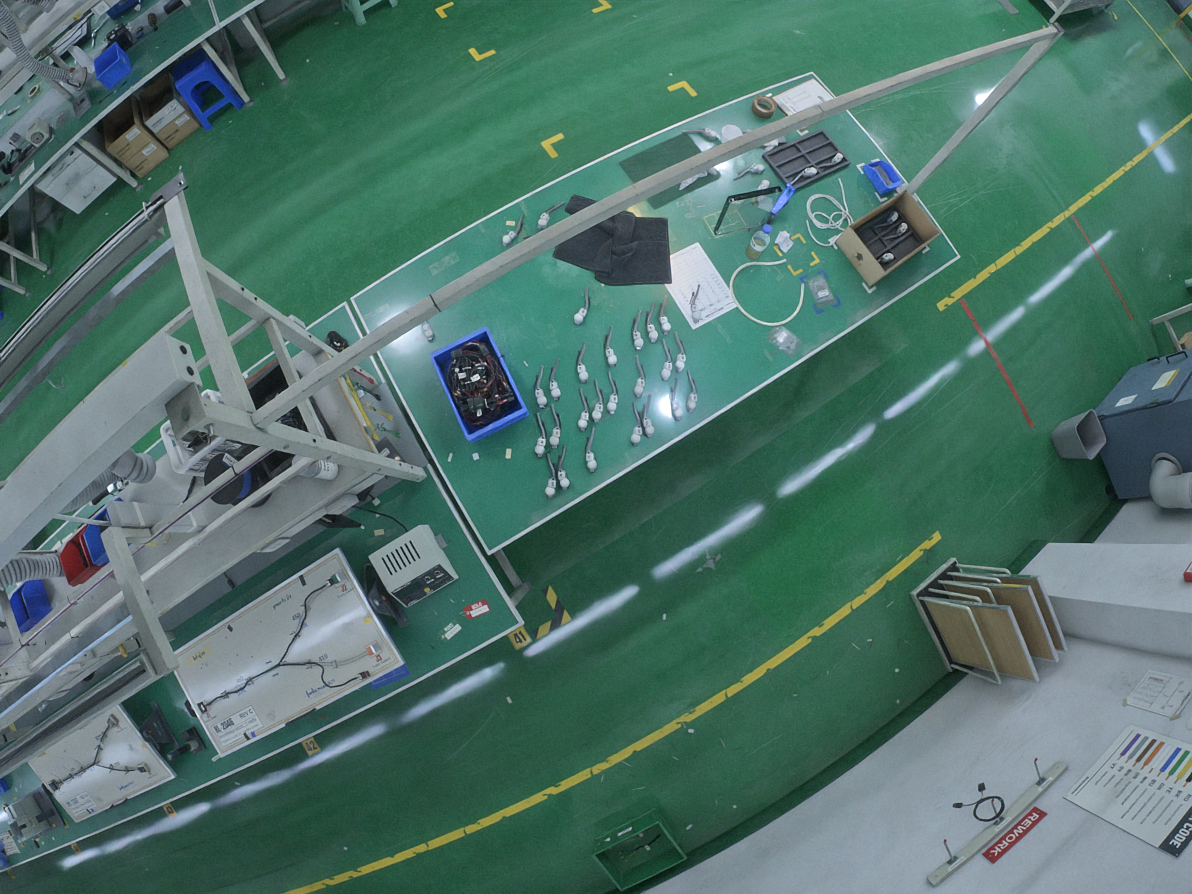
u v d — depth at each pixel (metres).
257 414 0.917
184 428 0.733
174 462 1.406
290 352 2.144
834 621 2.783
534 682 2.740
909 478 2.888
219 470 1.398
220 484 1.036
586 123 3.168
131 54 2.434
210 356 0.930
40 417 2.908
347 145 3.155
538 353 2.145
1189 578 1.477
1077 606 2.065
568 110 3.182
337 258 3.044
